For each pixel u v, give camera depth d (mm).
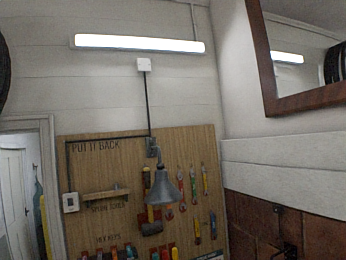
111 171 903
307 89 651
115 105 963
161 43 1019
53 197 812
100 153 896
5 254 1825
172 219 973
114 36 940
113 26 1003
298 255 646
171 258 947
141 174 947
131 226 904
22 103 822
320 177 573
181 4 1161
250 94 944
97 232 850
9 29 827
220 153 1131
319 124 629
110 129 942
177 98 1079
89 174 870
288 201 692
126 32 1023
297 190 655
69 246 803
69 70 907
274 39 764
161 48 1027
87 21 960
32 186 3129
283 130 777
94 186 871
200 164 1059
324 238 554
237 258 1020
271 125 835
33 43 862
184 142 1042
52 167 818
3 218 2002
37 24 875
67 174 830
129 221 904
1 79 680
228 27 1057
